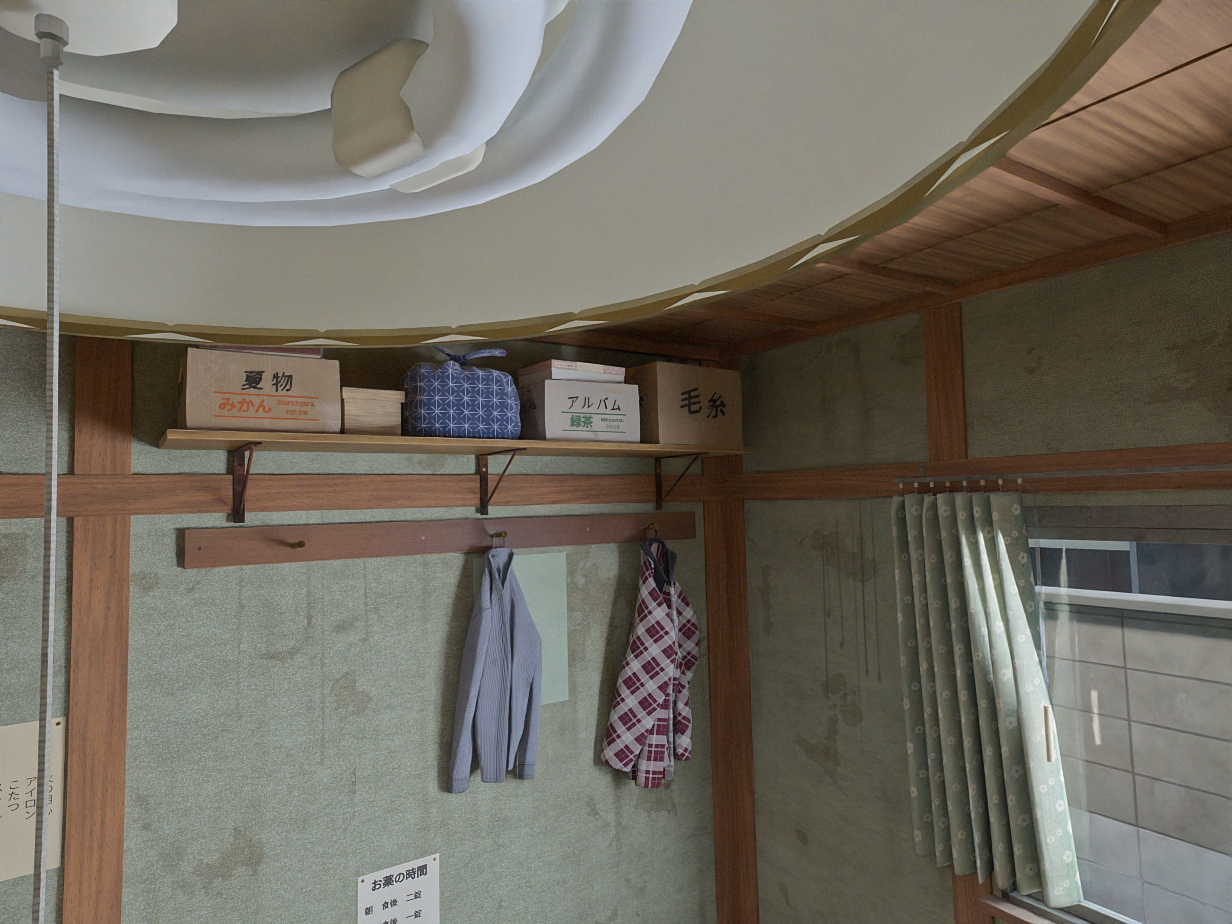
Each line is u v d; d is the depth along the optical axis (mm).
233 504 1769
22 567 1565
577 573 2294
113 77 272
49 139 171
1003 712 1735
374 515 1964
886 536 2090
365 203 295
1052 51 171
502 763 2022
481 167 269
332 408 1663
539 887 2165
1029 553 1717
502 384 1893
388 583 1974
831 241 258
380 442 1684
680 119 304
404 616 1992
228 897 1736
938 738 1875
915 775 1916
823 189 261
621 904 2314
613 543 2374
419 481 2021
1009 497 1710
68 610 1602
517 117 249
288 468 1855
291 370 1620
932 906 1972
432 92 215
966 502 1770
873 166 243
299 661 1844
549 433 1970
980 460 1853
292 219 304
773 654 2443
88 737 1600
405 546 1984
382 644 1957
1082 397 1676
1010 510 1709
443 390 1810
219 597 1757
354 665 1915
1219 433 1475
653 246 336
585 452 2139
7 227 333
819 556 2287
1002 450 1823
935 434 1956
